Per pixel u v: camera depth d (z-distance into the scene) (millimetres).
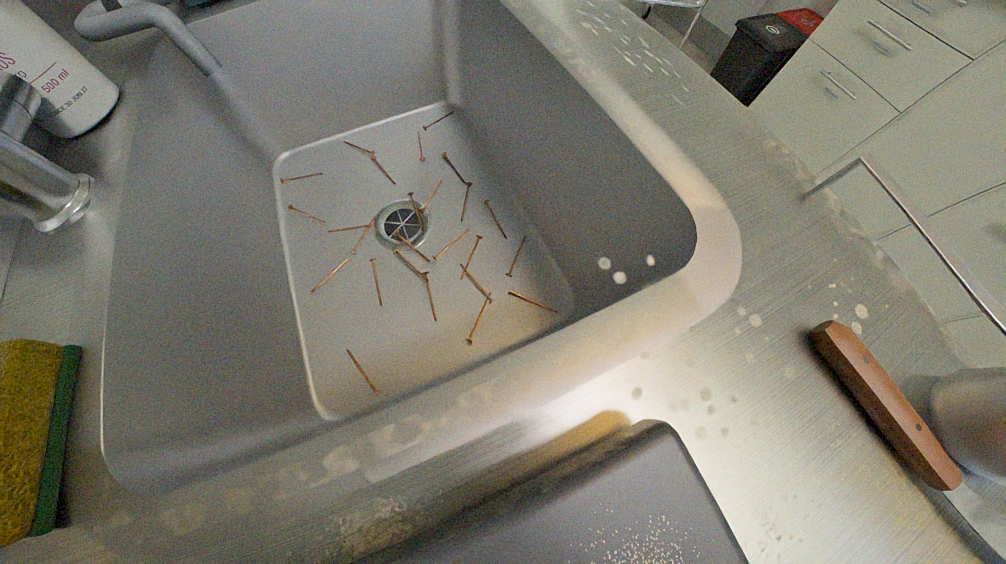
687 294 148
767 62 1134
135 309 166
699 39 1702
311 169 438
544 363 136
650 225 204
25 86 159
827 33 915
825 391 127
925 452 102
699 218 167
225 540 106
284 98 384
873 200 968
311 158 447
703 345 139
